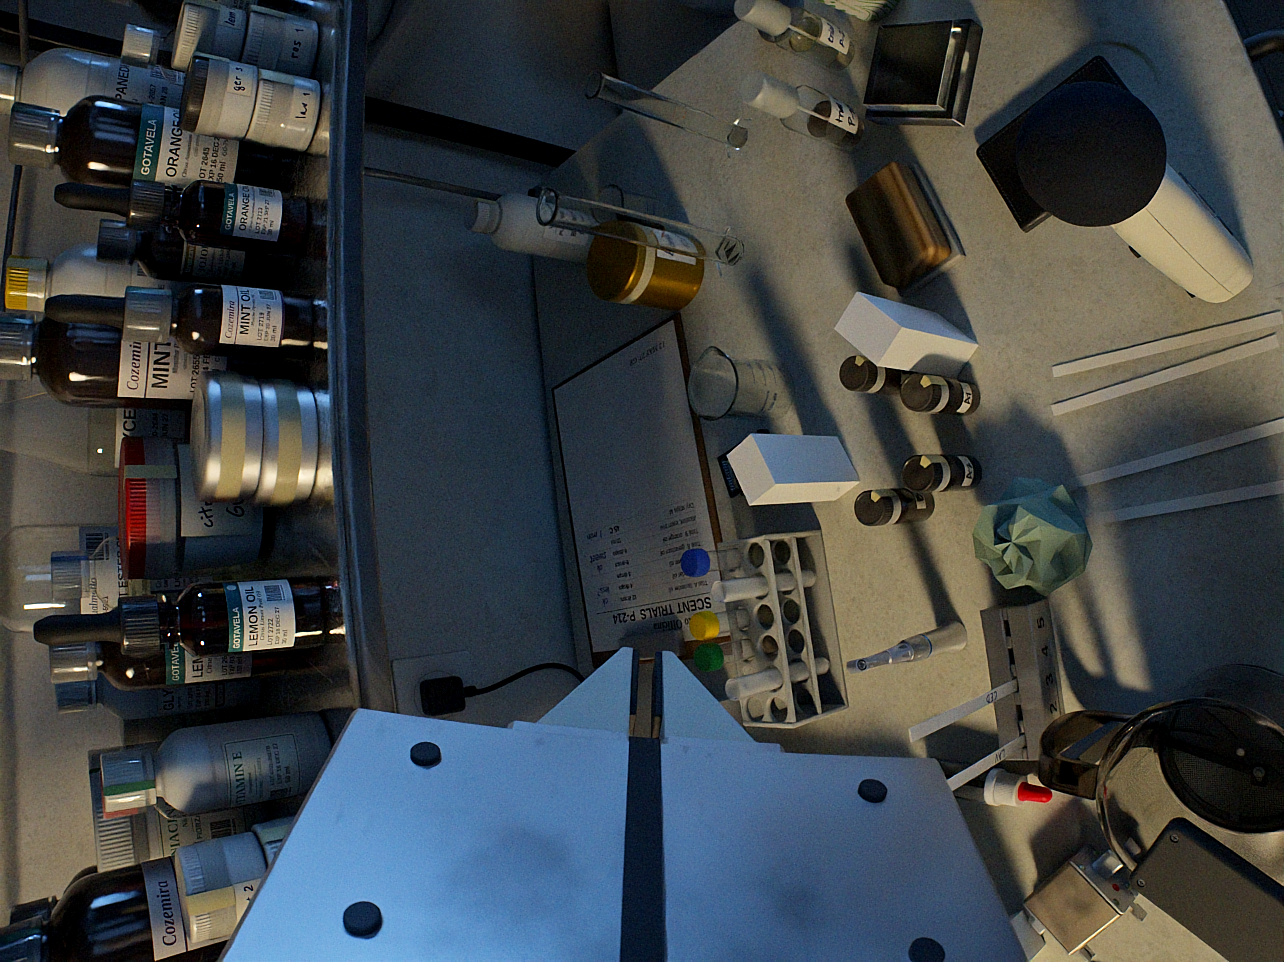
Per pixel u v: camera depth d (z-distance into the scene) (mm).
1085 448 456
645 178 780
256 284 419
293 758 305
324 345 328
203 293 310
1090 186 254
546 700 835
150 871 315
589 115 1088
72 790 525
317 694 334
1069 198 262
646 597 754
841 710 574
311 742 314
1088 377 455
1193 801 384
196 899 253
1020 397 489
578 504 842
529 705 820
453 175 913
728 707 655
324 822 126
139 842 371
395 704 725
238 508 382
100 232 357
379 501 767
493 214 750
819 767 162
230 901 260
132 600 277
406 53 755
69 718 537
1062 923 415
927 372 498
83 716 544
